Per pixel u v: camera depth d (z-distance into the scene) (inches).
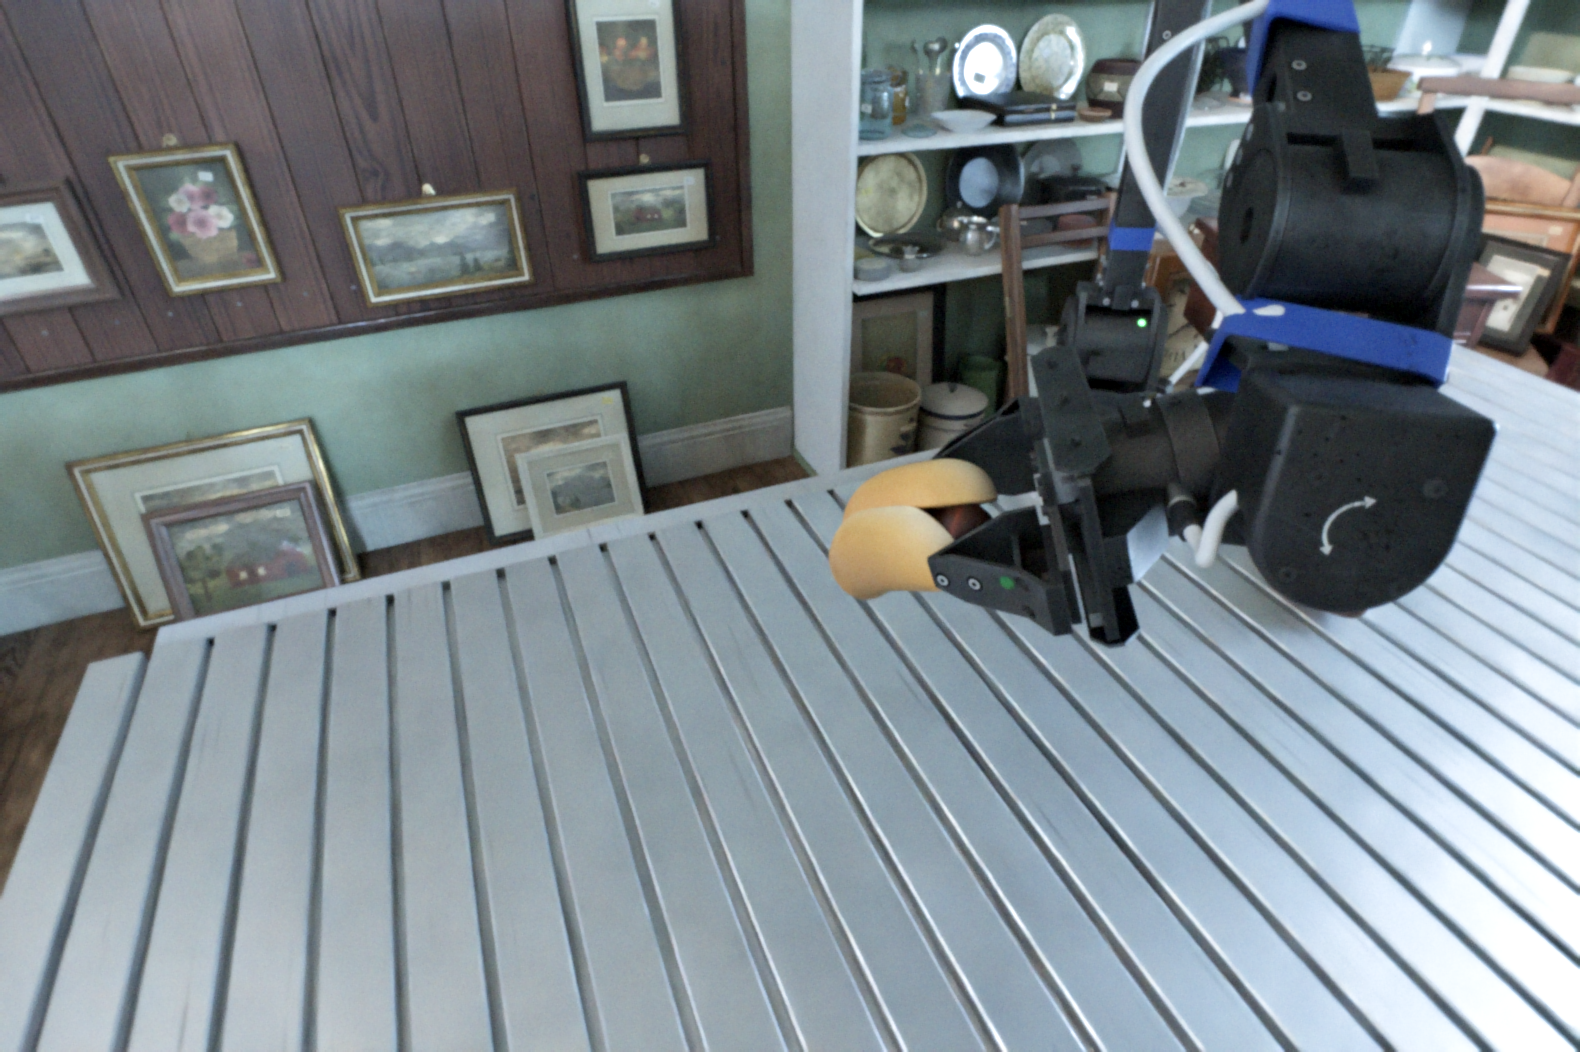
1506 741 22.69
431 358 70.41
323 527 69.96
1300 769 22.05
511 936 18.48
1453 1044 16.35
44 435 61.69
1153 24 24.44
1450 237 10.49
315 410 68.89
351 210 60.37
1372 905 18.85
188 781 21.89
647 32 62.24
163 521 65.78
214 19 52.14
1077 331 28.45
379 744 22.95
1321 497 9.97
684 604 28.49
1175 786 21.66
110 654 65.91
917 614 27.29
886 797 21.49
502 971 17.83
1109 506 12.61
